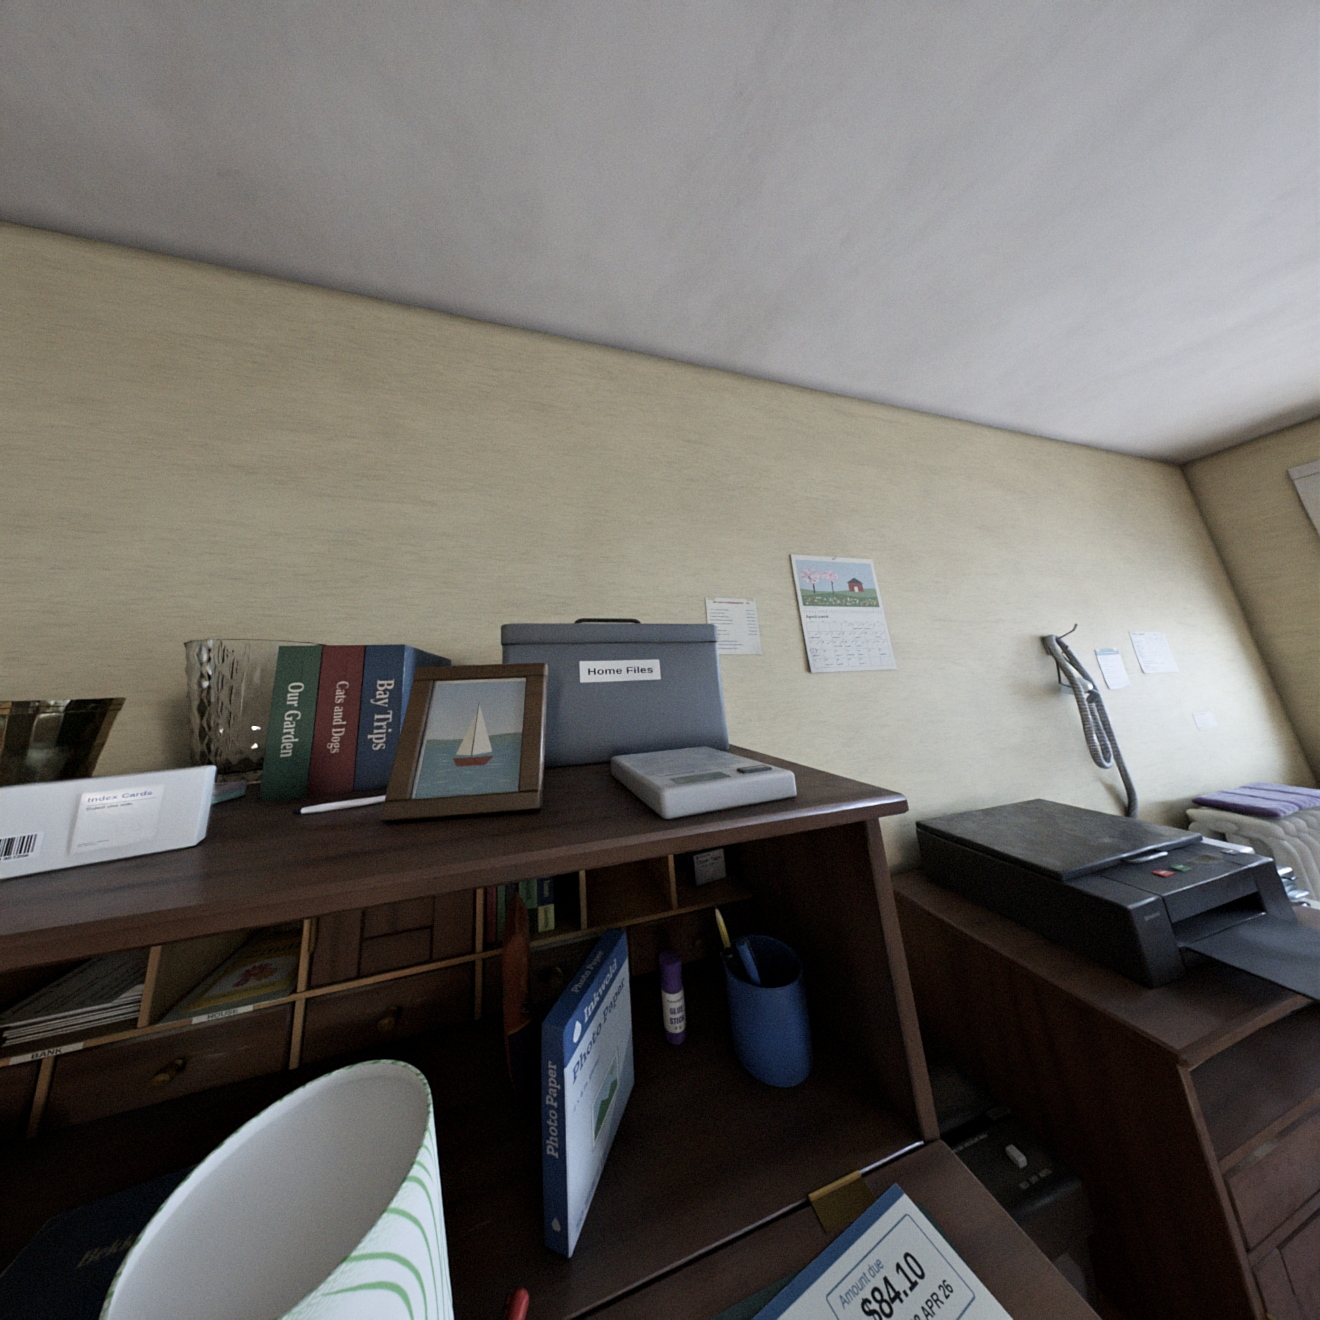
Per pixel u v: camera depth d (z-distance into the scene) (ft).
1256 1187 1.426
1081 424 4.722
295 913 0.673
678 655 1.910
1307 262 2.897
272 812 1.177
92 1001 1.126
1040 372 3.860
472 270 2.694
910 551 3.788
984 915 2.277
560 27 1.721
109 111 1.904
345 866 0.775
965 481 4.284
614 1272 0.763
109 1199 0.891
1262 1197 1.423
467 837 0.901
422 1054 1.245
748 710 2.913
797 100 1.970
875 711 3.232
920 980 2.462
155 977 1.180
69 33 1.680
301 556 2.333
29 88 1.823
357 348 2.727
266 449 2.416
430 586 2.495
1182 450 5.407
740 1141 0.971
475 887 0.756
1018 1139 1.712
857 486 3.795
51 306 2.276
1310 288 3.104
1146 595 4.750
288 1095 0.341
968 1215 0.821
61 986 1.193
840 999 1.219
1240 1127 1.512
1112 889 1.922
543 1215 0.851
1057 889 2.019
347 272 2.671
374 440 2.612
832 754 3.024
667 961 1.302
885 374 3.796
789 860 1.462
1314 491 4.782
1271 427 4.960
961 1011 2.221
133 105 1.889
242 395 2.450
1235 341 3.590
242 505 2.310
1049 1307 0.698
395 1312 0.252
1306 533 4.867
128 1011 1.180
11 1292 0.755
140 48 1.726
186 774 0.937
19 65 1.757
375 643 2.334
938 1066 2.044
